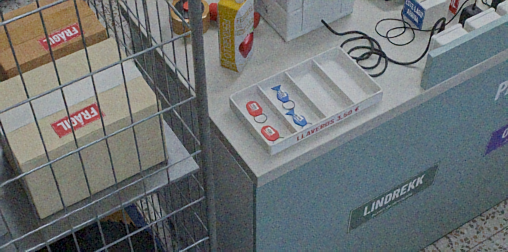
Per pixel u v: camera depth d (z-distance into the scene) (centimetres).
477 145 213.1
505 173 239.7
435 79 174.5
